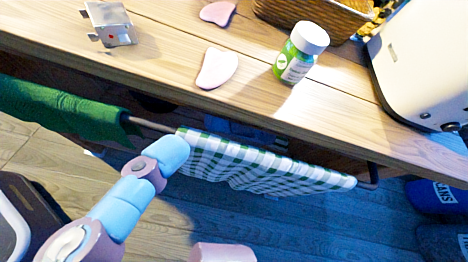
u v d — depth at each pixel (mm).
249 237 931
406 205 1342
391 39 346
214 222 917
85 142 773
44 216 649
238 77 263
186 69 242
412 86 285
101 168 886
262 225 978
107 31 207
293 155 951
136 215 67
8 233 527
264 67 292
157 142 89
